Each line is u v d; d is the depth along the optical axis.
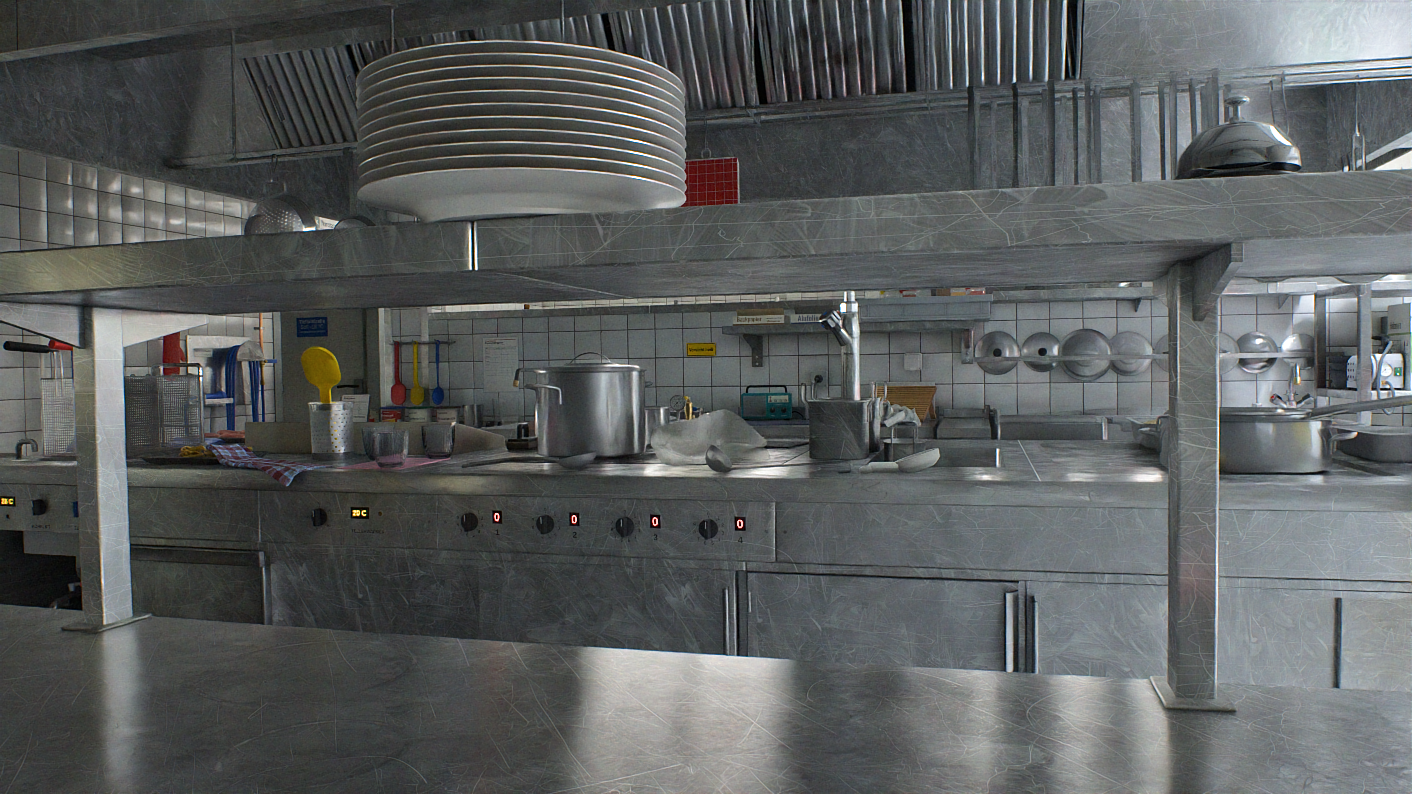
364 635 1.003
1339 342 4.439
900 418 4.290
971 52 3.205
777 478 2.028
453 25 3.466
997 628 1.950
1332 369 4.240
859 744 0.696
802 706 0.776
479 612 2.246
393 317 5.688
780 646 2.065
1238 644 1.857
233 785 0.635
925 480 1.951
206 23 2.245
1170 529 0.789
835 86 3.365
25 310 0.963
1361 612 1.782
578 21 3.381
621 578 2.154
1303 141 4.483
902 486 1.960
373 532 2.308
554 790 0.626
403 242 0.770
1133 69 3.097
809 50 3.278
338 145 3.858
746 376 5.161
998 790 0.614
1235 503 1.804
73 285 0.857
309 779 0.645
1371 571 1.774
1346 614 1.789
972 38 3.178
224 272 0.815
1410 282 3.790
